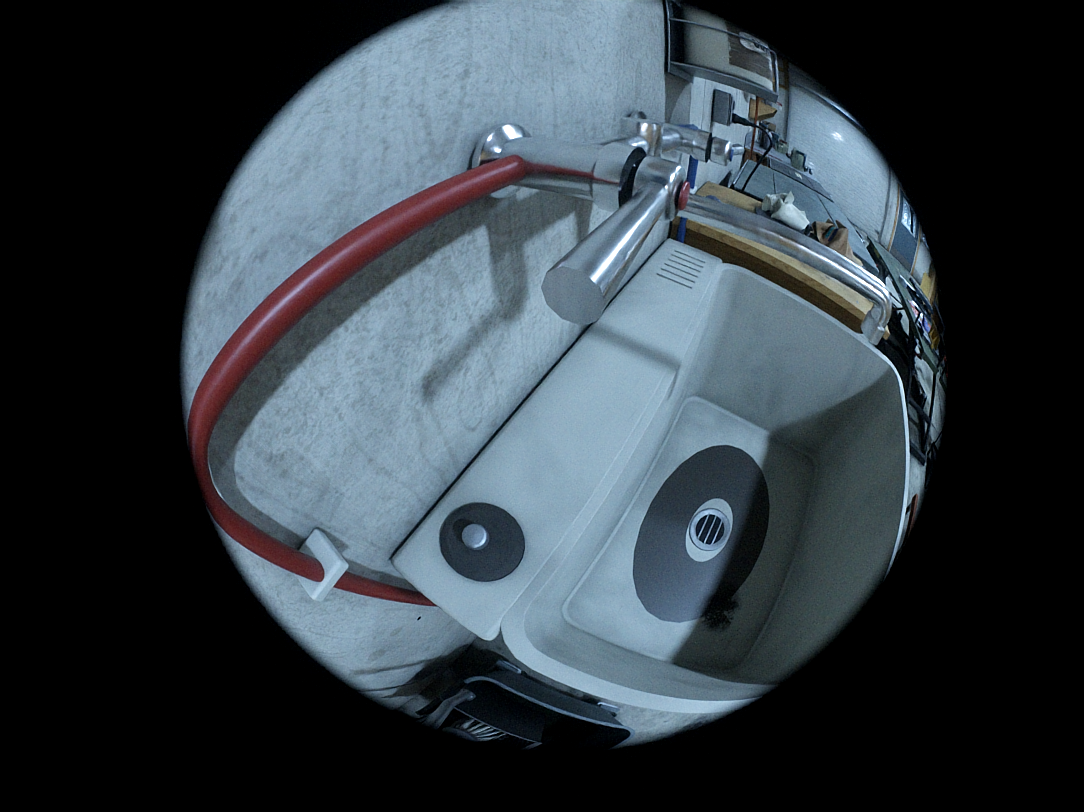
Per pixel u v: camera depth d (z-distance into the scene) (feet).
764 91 0.700
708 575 1.508
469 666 2.183
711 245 1.756
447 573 0.698
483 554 0.721
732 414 2.235
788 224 1.856
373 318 0.471
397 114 0.307
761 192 2.393
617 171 0.391
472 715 0.834
